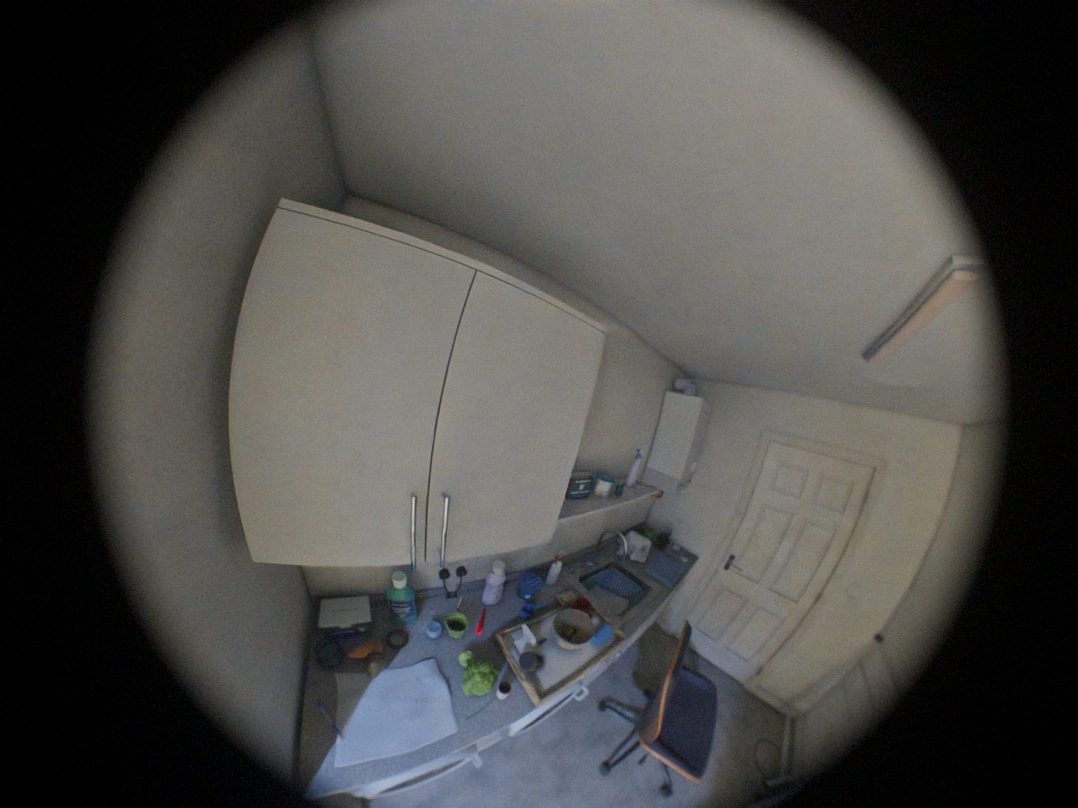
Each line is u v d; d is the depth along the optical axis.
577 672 0.504
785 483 1.031
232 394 0.168
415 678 0.366
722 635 0.981
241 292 0.168
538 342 0.500
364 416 0.318
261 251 0.155
